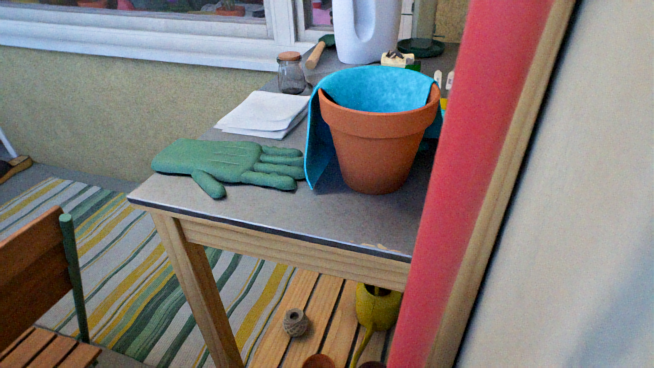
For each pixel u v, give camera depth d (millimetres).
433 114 428
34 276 556
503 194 338
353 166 465
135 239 1617
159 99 1589
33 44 1557
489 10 101
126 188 1934
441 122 516
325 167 546
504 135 124
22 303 546
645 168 138
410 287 183
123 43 1492
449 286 172
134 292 1387
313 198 488
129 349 1199
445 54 987
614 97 173
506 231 354
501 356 294
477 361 383
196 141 577
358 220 452
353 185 494
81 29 1514
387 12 859
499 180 331
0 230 1672
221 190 485
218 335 692
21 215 1756
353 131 413
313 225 446
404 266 416
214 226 508
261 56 1347
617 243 149
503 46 104
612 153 166
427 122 423
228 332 729
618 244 148
